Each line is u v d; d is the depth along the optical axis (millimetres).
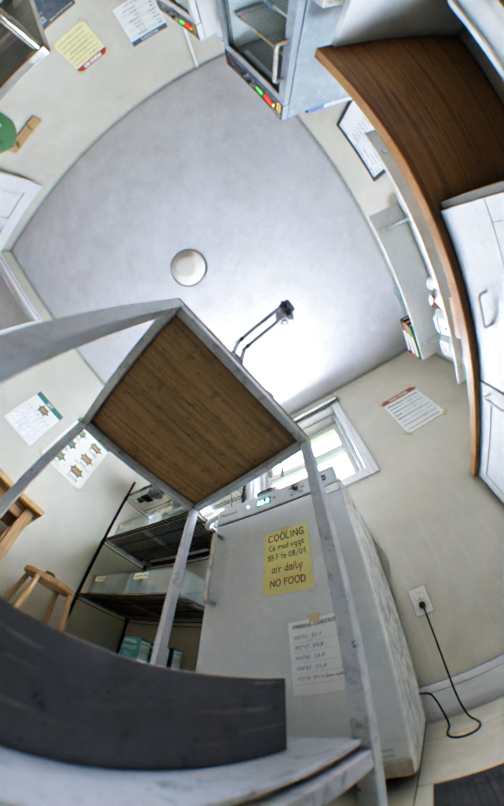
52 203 1347
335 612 286
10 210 1032
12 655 60
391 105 262
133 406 693
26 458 1213
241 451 761
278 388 2223
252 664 361
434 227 419
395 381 1758
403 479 1092
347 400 1965
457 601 516
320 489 518
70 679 76
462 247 396
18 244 1488
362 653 218
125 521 1720
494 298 387
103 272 1720
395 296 1765
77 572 1135
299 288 1792
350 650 223
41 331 163
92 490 1596
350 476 1319
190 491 865
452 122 246
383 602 419
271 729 125
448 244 428
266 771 63
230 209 1505
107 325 255
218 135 1187
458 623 453
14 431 1201
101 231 1542
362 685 171
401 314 1834
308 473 586
